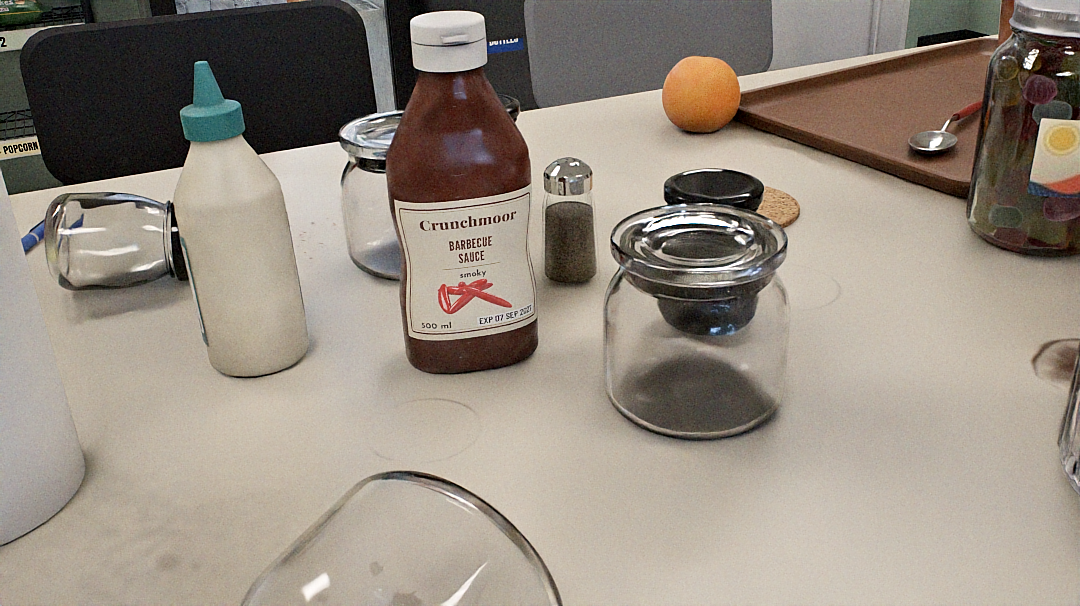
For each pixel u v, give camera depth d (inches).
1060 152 26.96
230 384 24.36
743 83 45.99
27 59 49.71
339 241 31.79
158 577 18.44
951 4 158.76
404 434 22.19
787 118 40.61
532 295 24.12
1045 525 18.73
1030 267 28.23
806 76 46.61
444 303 23.34
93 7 111.74
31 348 19.14
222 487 20.76
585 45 58.97
